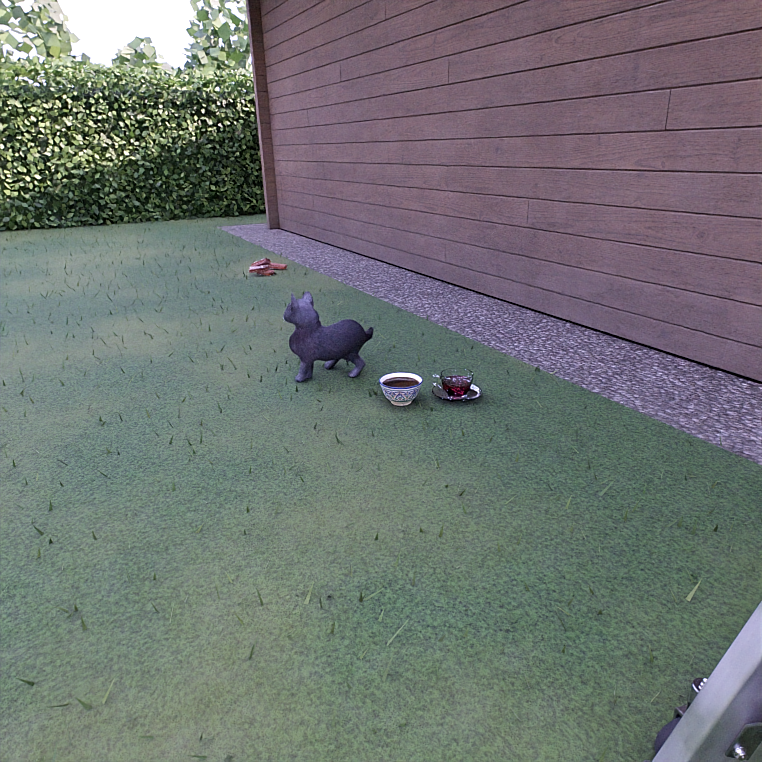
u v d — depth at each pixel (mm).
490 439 1405
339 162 3927
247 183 6312
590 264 2184
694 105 1729
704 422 1485
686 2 1695
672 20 1740
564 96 2144
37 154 5353
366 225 3738
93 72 5280
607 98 1985
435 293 2839
